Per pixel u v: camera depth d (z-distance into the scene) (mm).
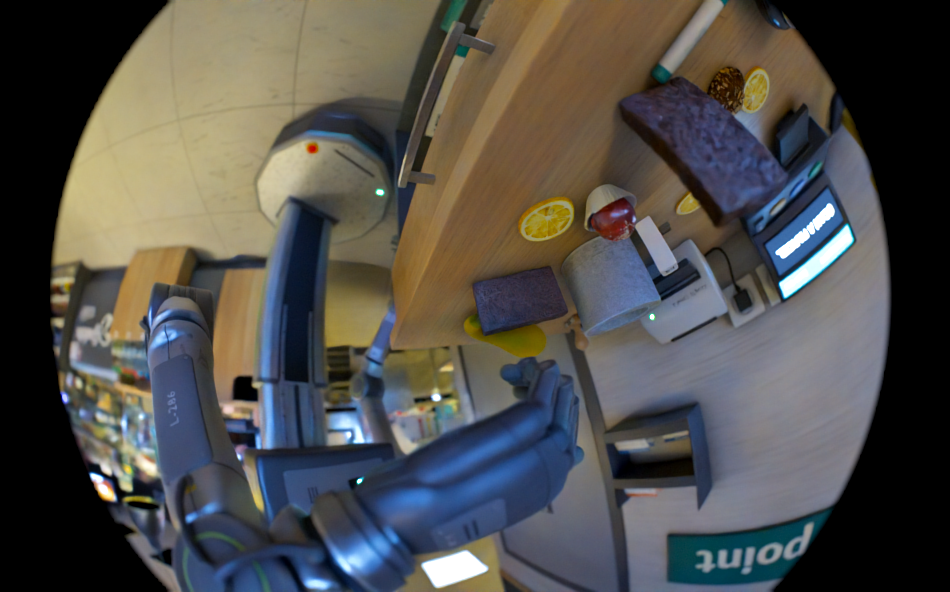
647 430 440
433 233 227
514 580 925
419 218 335
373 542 71
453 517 92
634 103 108
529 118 127
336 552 61
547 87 108
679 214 239
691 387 429
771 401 234
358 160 747
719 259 377
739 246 329
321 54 513
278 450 391
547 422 122
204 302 198
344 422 2612
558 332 655
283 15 311
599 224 194
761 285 285
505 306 283
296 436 521
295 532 60
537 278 295
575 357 785
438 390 2251
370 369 845
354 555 61
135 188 413
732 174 70
